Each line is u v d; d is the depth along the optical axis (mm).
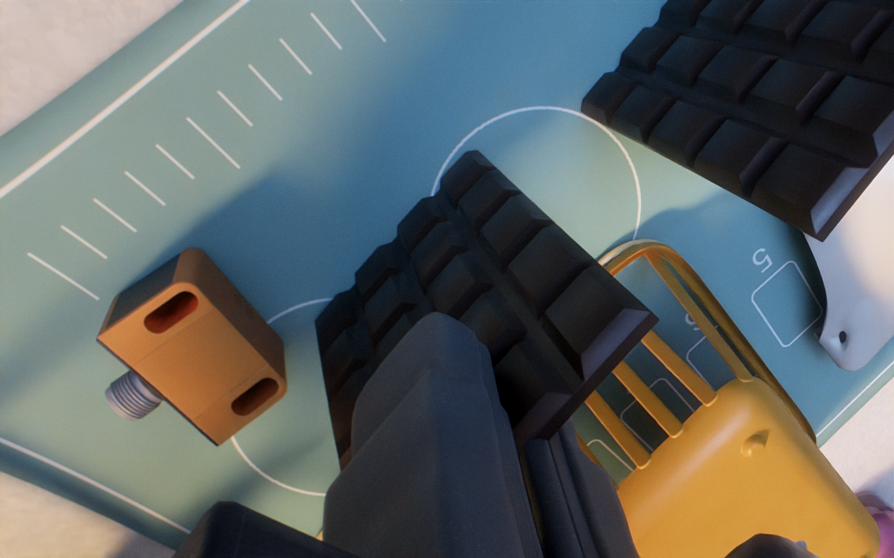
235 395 164
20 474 159
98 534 177
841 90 143
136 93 143
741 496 210
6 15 126
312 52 163
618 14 207
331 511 99
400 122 184
